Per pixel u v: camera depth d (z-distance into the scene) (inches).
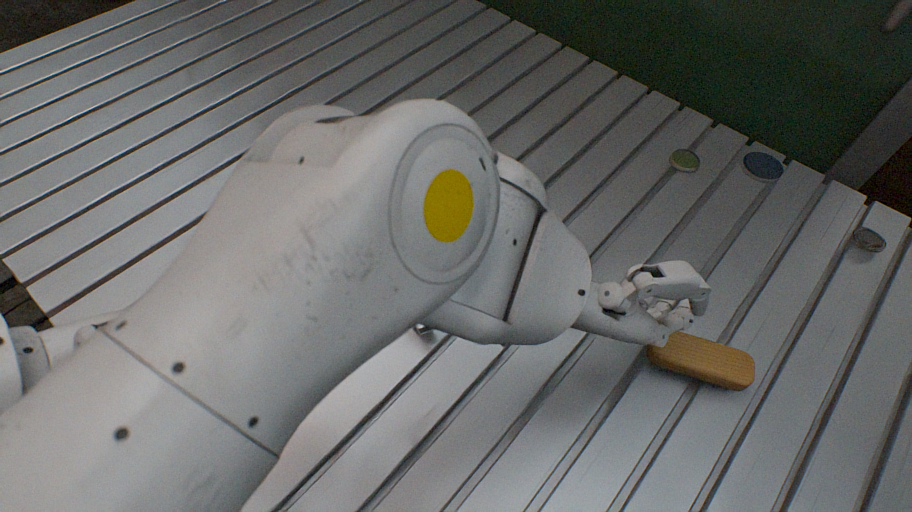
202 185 24.67
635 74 36.05
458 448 18.19
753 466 18.26
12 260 21.87
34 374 9.63
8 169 24.74
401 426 18.55
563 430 18.70
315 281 6.98
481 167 8.75
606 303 13.04
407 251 7.77
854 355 21.15
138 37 31.15
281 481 17.36
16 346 9.67
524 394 19.41
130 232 22.94
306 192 7.17
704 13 30.74
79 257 22.09
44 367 9.77
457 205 8.43
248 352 6.69
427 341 20.49
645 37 33.94
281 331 6.86
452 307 9.91
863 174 30.43
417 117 7.64
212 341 6.58
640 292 12.88
